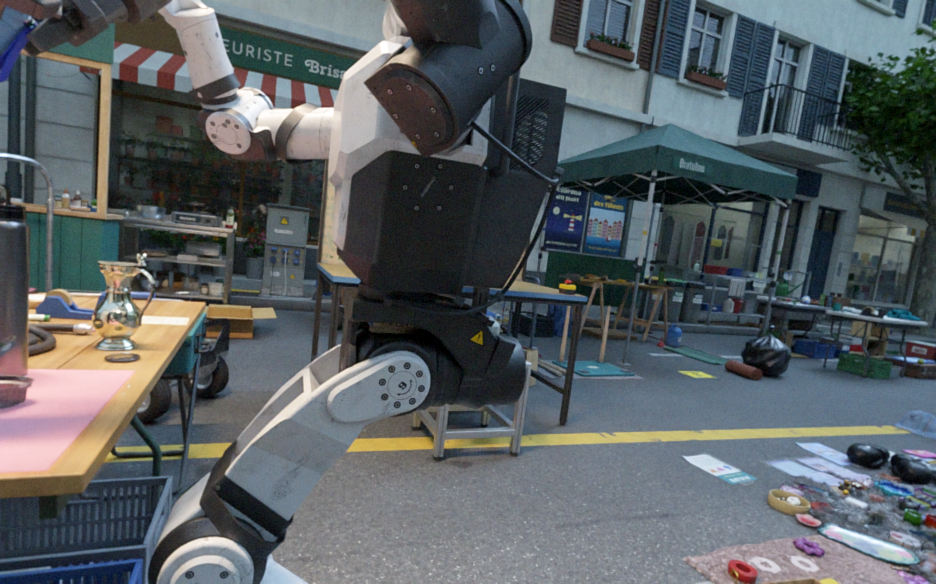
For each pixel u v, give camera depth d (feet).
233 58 24.105
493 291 8.735
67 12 2.131
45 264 10.351
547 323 19.711
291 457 2.236
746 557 5.912
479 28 1.500
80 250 10.534
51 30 2.099
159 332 3.862
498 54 1.583
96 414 2.232
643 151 16.089
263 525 2.249
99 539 4.647
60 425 2.084
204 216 15.320
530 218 2.280
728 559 5.824
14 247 2.443
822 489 8.069
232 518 2.127
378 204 2.012
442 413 7.458
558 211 32.112
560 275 21.517
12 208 2.426
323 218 9.898
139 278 15.399
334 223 2.346
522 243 2.285
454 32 1.480
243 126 2.860
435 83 1.439
